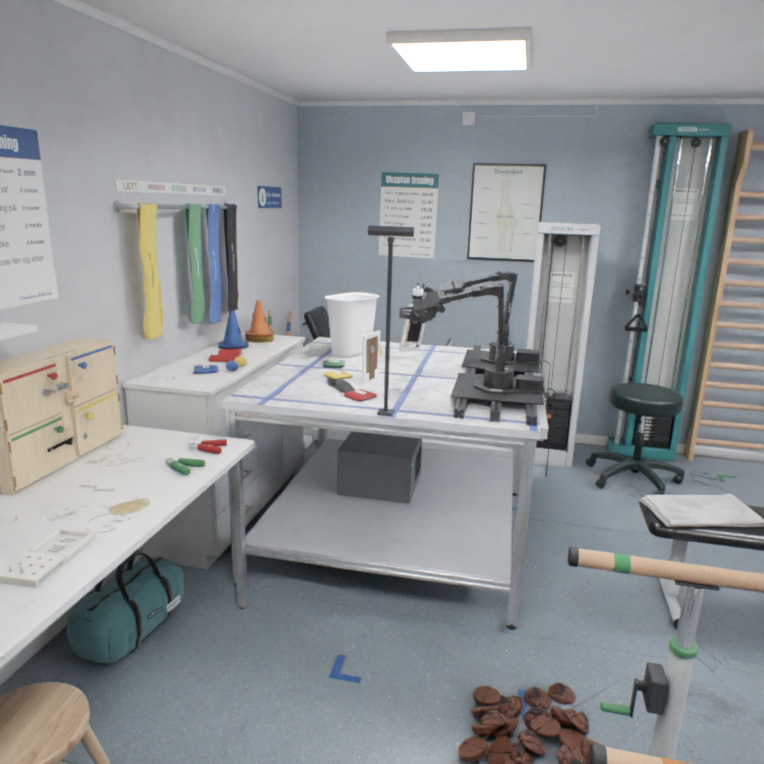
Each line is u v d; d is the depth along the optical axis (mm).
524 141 4185
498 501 3175
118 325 2695
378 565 2614
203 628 2522
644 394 3784
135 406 2767
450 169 4342
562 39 2626
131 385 2728
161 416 2750
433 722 2094
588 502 3701
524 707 2166
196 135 3176
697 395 4276
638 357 4215
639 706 2183
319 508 3051
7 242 2075
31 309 2206
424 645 2461
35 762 1397
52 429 2118
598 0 2120
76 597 1509
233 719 2083
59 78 2236
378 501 3140
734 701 2215
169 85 2905
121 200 2639
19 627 1378
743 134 3789
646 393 3804
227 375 2898
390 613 2648
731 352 4241
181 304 3180
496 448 4174
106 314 2610
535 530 3363
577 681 2293
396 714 2123
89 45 2369
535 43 2703
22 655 2289
